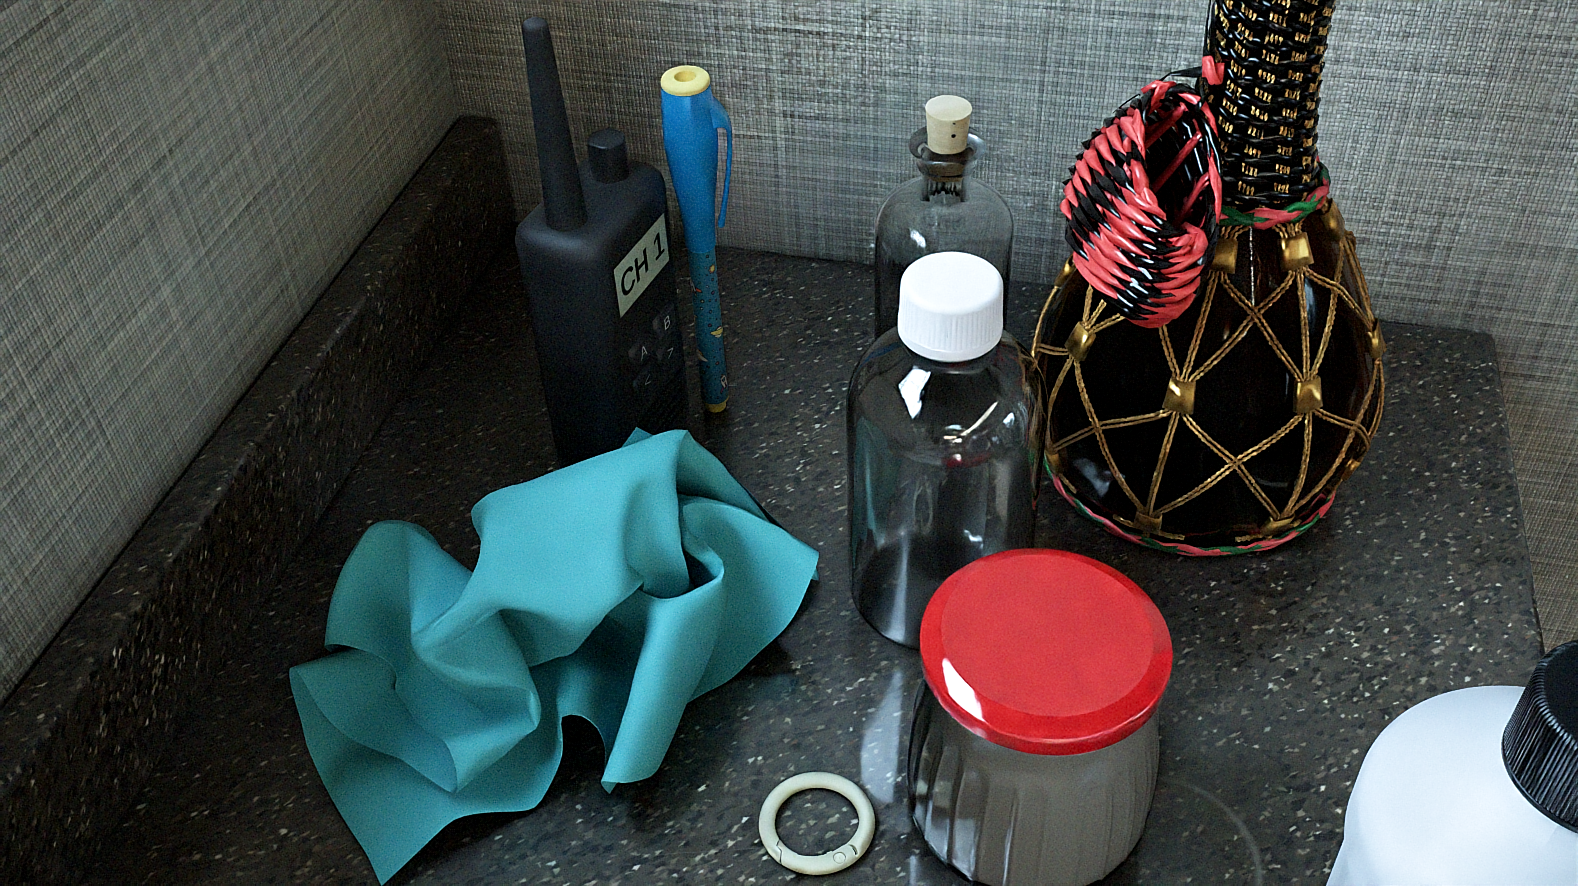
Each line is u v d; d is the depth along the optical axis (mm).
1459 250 592
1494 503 538
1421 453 559
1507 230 582
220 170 496
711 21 602
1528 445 647
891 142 620
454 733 446
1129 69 574
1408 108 558
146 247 464
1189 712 475
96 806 443
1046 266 644
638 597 455
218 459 497
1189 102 450
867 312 634
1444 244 592
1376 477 550
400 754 447
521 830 451
